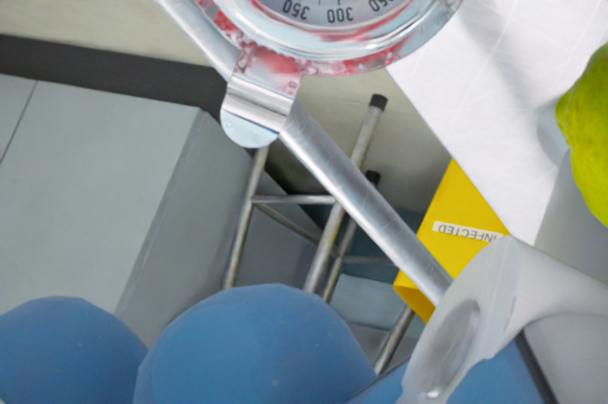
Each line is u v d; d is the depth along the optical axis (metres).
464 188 2.857
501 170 0.547
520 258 0.118
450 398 0.115
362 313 3.389
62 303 0.179
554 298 0.117
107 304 2.892
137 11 2.983
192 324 0.150
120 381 0.175
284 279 3.307
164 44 3.079
